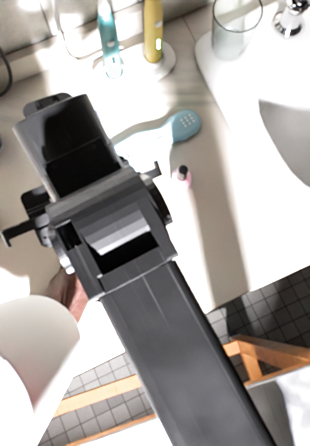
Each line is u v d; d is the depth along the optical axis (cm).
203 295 68.9
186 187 70.0
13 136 74.5
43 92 76.2
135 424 64.6
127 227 26.1
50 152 31.5
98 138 31.0
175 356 25.1
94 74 75.5
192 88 76.5
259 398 64.3
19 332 35.9
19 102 75.8
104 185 27.1
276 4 78.2
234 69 75.5
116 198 26.3
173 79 76.9
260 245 70.6
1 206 71.9
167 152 74.0
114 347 67.2
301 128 87.7
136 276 25.4
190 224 71.3
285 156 86.0
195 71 77.2
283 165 72.0
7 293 68.9
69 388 147.2
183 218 71.6
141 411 145.7
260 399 64.2
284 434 63.3
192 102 76.0
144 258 25.7
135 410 145.7
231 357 149.4
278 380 64.8
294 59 77.6
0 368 29.3
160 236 25.8
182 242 70.7
